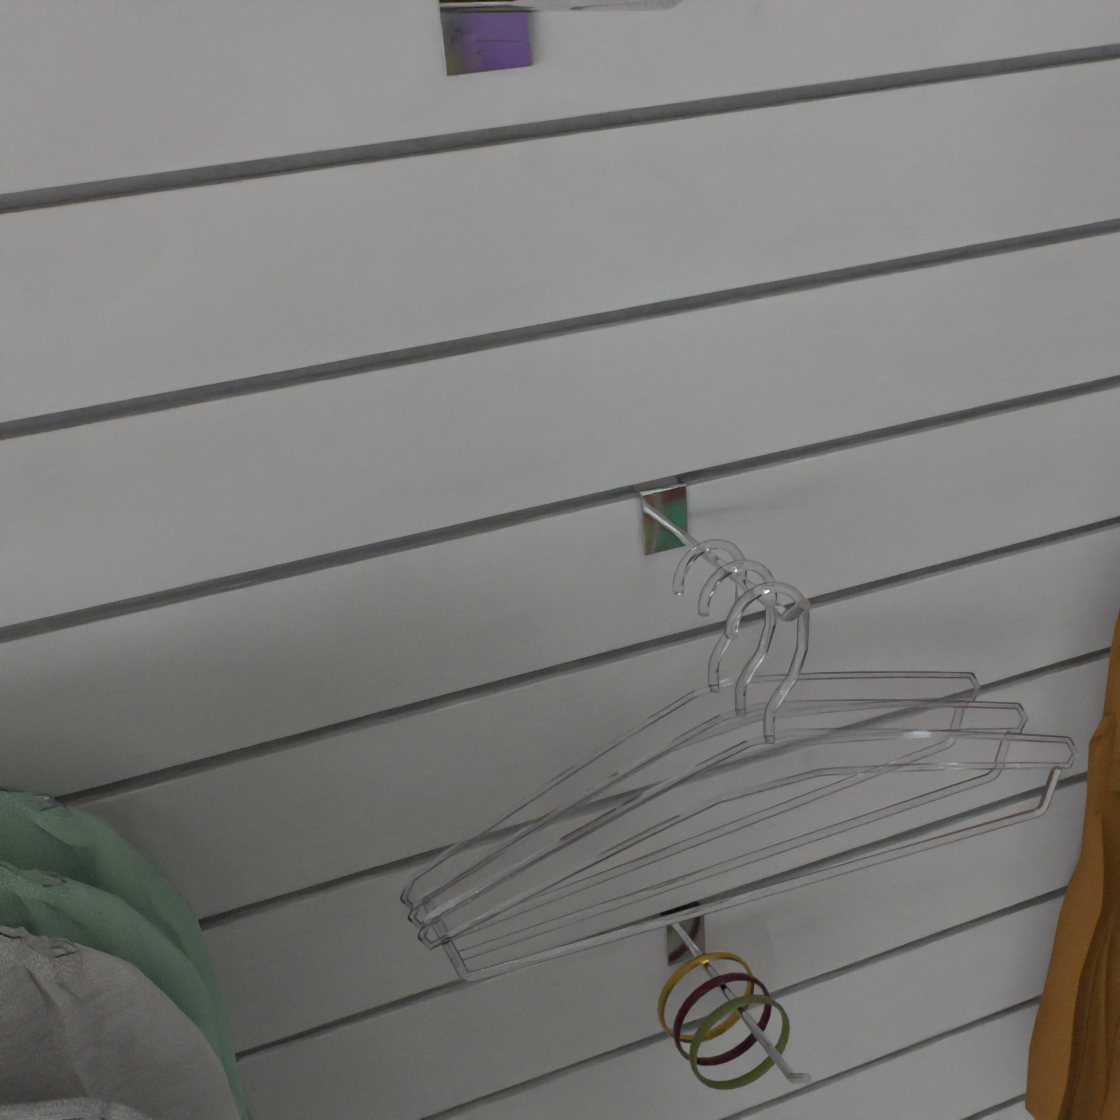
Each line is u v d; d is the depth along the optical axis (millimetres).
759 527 802
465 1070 873
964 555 869
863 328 779
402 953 820
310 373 684
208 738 721
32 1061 527
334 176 640
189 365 647
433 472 713
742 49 691
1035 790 986
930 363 805
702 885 890
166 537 673
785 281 765
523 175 673
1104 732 894
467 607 750
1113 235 820
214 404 658
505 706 783
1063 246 809
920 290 783
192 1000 616
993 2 733
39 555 653
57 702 683
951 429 828
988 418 836
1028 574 896
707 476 785
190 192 619
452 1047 862
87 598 670
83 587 667
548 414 725
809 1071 996
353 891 791
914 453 825
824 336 771
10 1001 515
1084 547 905
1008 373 829
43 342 619
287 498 689
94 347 628
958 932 1002
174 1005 565
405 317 677
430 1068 861
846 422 798
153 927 607
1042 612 913
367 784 768
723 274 733
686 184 706
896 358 795
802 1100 1005
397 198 654
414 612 739
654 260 715
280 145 626
